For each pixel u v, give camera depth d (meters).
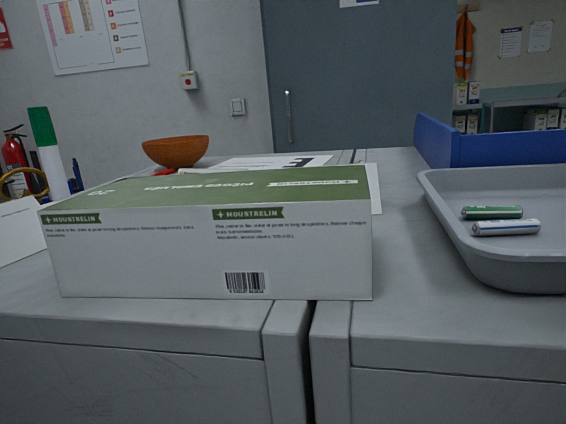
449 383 0.176
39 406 0.248
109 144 2.146
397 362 0.179
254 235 0.205
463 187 0.365
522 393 0.170
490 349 0.167
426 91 1.618
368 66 1.604
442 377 0.176
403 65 1.593
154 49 1.918
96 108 2.093
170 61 1.920
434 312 0.191
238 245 0.208
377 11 1.538
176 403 0.220
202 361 0.205
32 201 0.346
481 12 4.084
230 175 0.276
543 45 4.057
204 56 1.875
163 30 1.878
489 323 0.179
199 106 1.962
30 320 0.224
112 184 0.283
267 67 1.683
